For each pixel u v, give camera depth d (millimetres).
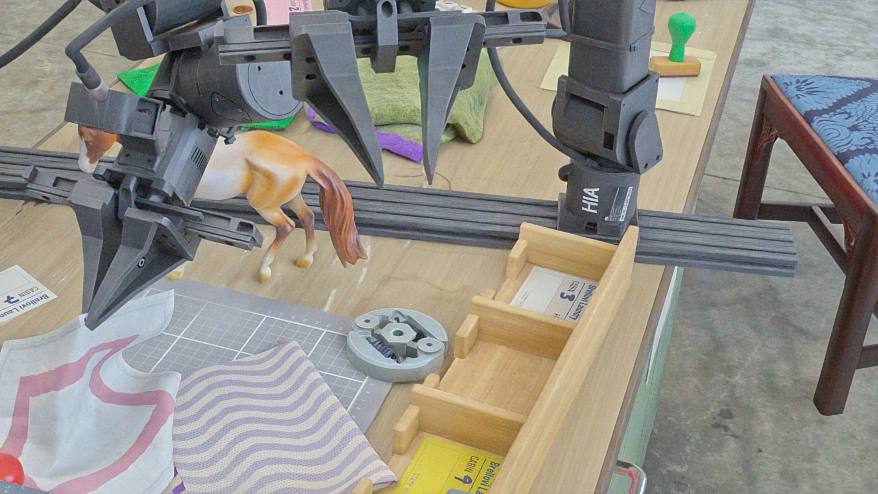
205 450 915
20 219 1158
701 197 3132
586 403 994
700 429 2419
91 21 3753
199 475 895
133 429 922
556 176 1281
